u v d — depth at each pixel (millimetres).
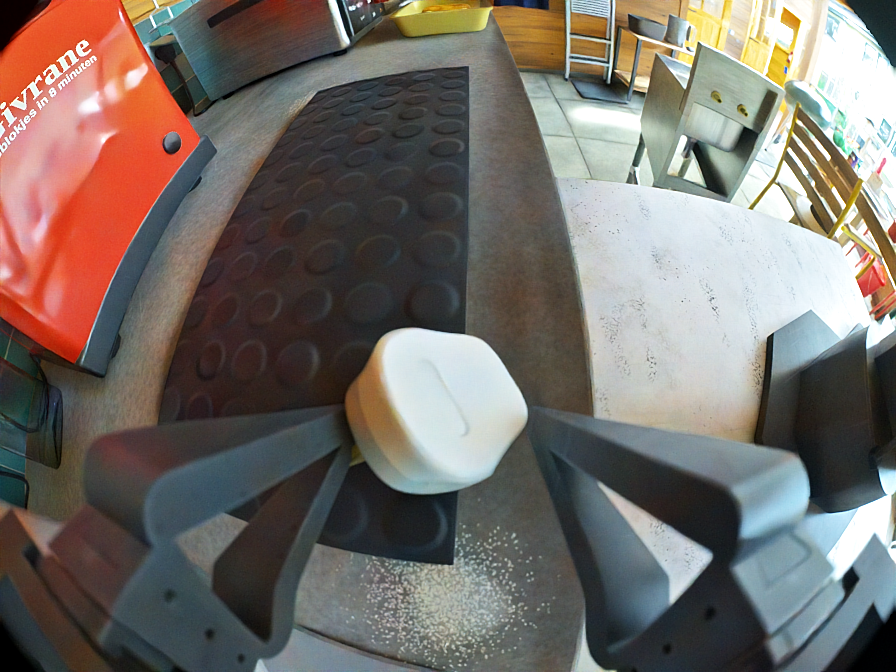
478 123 200
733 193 717
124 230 150
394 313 136
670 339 173
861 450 54
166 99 149
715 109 536
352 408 79
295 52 324
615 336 180
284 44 306
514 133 190
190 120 396
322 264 153
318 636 84
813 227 630
